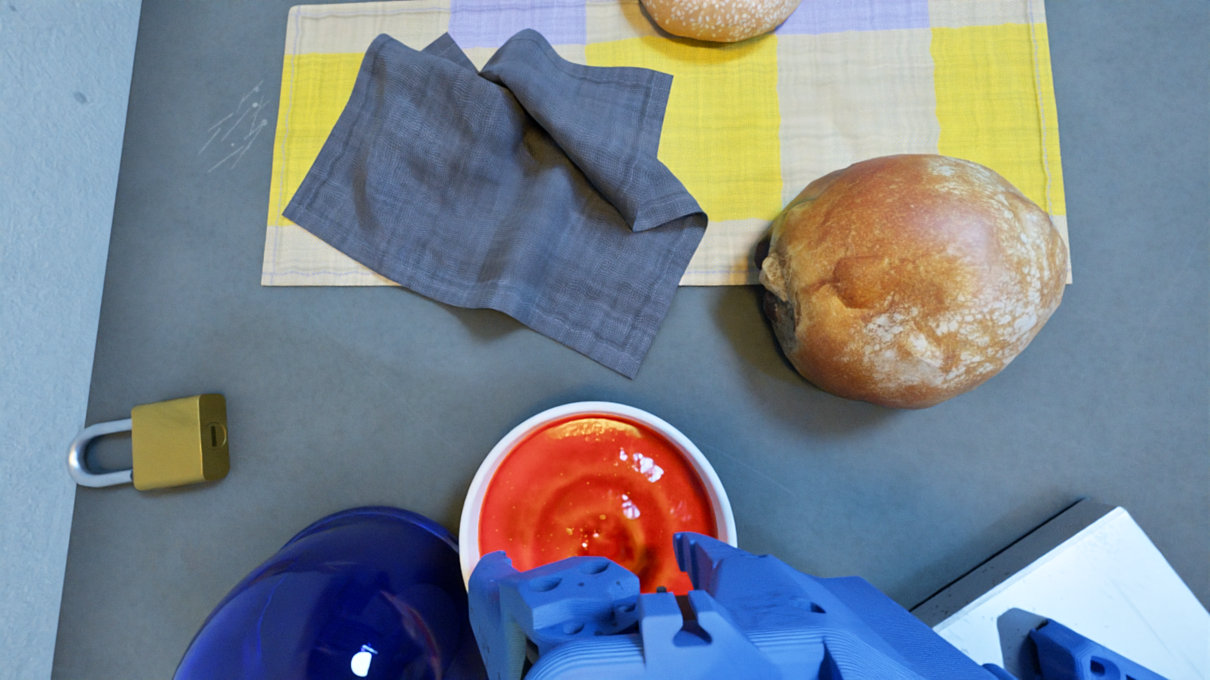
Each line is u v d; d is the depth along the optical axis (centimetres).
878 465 19.7
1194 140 20.3
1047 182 20.4
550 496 17.2
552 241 20.7
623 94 21.7
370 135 21.8
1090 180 20.4
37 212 21.0
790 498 19.8
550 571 8.4
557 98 19.5
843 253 15.8
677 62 22.2
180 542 21.5
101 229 23.6
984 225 14.2
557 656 5.9
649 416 16.6
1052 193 20.4
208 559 21.3
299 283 22.5
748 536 19.7
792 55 22.0
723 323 20.9
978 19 21.5
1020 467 19.3
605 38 22.7
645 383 20.8
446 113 20.3
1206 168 20.1
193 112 24.1
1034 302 14.5
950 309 14.4
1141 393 19.3
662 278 20.7
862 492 19.6
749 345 20.7
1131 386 19.3
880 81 21.5
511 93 19.8
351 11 24.0
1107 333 19.6
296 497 21.4
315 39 23.9
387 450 21.3
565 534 16.9
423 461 21.1
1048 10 21.4
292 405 21.9
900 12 21.8
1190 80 20.6
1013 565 17.9
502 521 17.4
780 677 5.7
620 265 20.9
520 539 17.1
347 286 22.4
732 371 20.6
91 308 23.2
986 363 15.1
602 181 19.7
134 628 21.2
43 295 21.2
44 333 21.2
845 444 19.9
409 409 21.5
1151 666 16.7
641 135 20.7
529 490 17.4
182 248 23.3
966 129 20.9
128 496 22.0
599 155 19.4
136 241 23.5
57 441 21.8
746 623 6.1
